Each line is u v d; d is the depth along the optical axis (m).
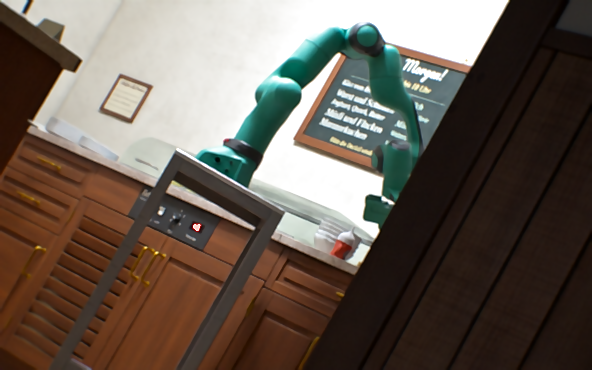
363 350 2.265
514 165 2.258
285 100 5.362
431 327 2.221
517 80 2.316
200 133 7.226
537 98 2.287
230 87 7.242
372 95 5.538
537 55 2.321
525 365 2.104
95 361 6.000
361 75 6.763
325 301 5.468
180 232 6.029
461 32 6.553
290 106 5.375
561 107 2.254
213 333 5.197
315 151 6.749
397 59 5.527
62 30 4.362
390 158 5.416
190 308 5.826
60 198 6.537
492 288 2.190
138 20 7.853
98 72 7.861
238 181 5.379
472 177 2.293
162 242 6.064
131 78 7.665
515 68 2.326
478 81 2.357
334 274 5.487
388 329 2.263
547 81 2.289
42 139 6.781
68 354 5.142
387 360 2.243
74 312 6.194
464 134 2.328
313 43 5.476
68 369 5.140
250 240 5.600
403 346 2.235
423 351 2.211
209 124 7.217
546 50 2.315
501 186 2.256
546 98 2.277
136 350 5.897
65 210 6.497
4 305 6.462
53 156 6.696
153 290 5.991
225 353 5.632
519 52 2.335
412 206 2.327
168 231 6.071
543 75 2.300
